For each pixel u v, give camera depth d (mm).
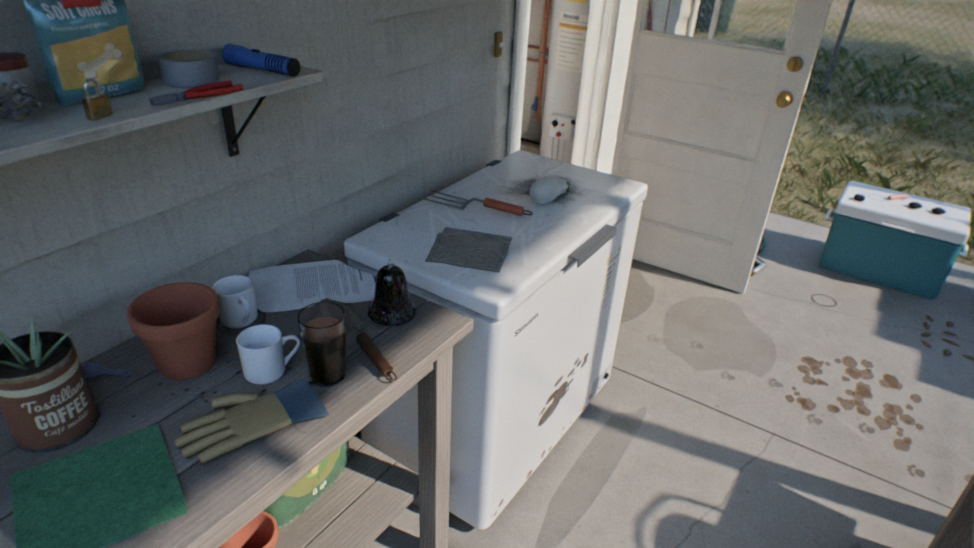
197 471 1078
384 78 1823
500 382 1641
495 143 2433
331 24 1592
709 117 2913
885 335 2932
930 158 4799
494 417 1692
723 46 2748
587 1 3451
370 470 1801
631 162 3204
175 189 1388
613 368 2654
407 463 1987
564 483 2134
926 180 4622
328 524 1650
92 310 1329
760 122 2808
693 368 2675
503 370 1632
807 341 2869
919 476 2222
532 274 1606
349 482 1763
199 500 1029
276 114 1552
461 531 1962
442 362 1484
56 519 985
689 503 2085
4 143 942
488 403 1661
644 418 2411
